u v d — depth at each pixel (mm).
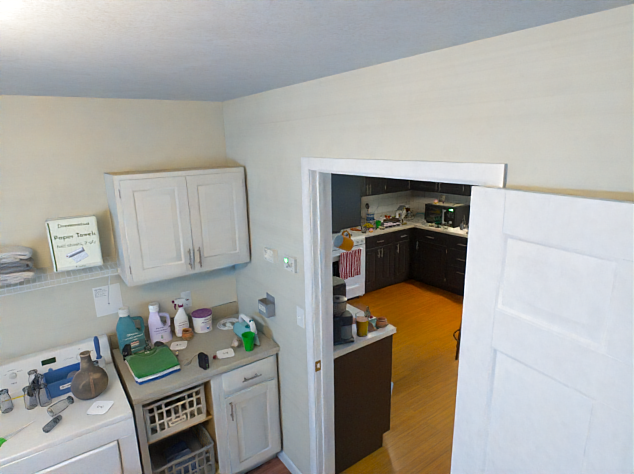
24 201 2105
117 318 2491
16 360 2100
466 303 1236
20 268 1948
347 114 1636
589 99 931
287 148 2057
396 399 3350
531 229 1009
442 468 2635
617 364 869
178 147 2516
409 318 4850
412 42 1136
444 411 3185
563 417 1001
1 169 2025
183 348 2470
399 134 1425
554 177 1022
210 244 2416
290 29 970
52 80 1599
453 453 1378
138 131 2365
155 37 1007
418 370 3759
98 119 2234
